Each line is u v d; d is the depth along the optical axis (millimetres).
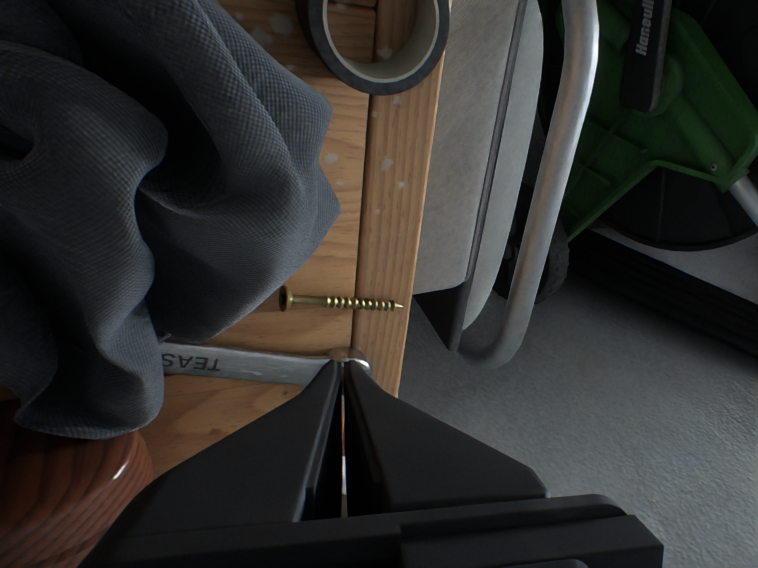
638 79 613
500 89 413
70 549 225
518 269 481
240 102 174
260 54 195
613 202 745
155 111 207
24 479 219
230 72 173
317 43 209
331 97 240
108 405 228
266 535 65
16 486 217
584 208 763
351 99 244
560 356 896
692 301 1014
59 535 218
